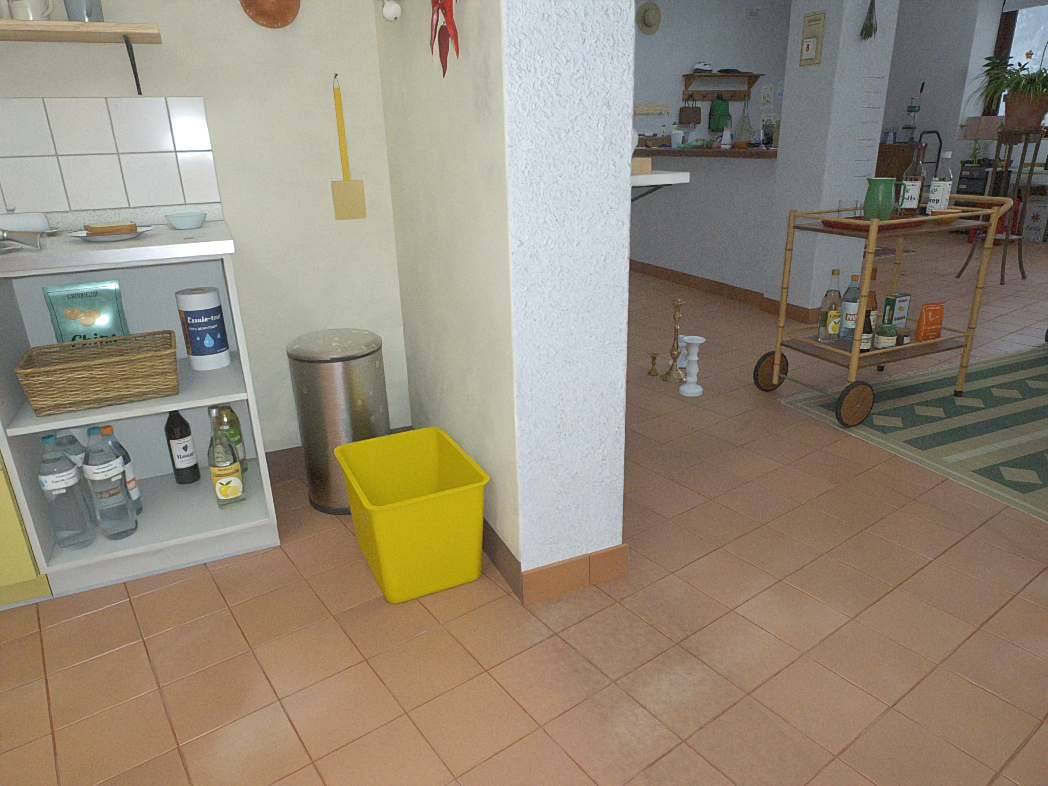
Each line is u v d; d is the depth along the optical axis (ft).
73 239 5.839
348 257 7.606
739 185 15.292
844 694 4.833
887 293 16.206
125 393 5.891
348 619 5.731
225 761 4.449
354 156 7.309
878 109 12.953
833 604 5.743
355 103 7.154
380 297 7.888
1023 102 15.722
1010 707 4.686
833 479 7.770
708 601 5.824
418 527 5.694
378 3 6.067
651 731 4.580
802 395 10.219
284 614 5.815
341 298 7.714
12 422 5.611
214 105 6.657
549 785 4.221
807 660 5.151
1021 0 23.533
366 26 6.975
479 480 5.997
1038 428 8.878
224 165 6.848
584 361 5.364
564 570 5.899
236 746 4.557
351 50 6.987
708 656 5.217
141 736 4.655
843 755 4.366
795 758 4.355
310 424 7.023
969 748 4.389
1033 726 4.534
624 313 5.376
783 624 5.530
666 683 4.974
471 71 4.922
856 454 8.344
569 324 5.207
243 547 6.677
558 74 4.582
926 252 21.184
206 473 7.457
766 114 30.601
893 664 5.088
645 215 18.737
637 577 6.164
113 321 6.535
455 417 6.746
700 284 17.046
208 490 7.091
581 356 5.338
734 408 9.815
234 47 6.577
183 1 6.309
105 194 6.494
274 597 6.035
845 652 5.217
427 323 7.102
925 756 4.343
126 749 4.558
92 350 6.340
